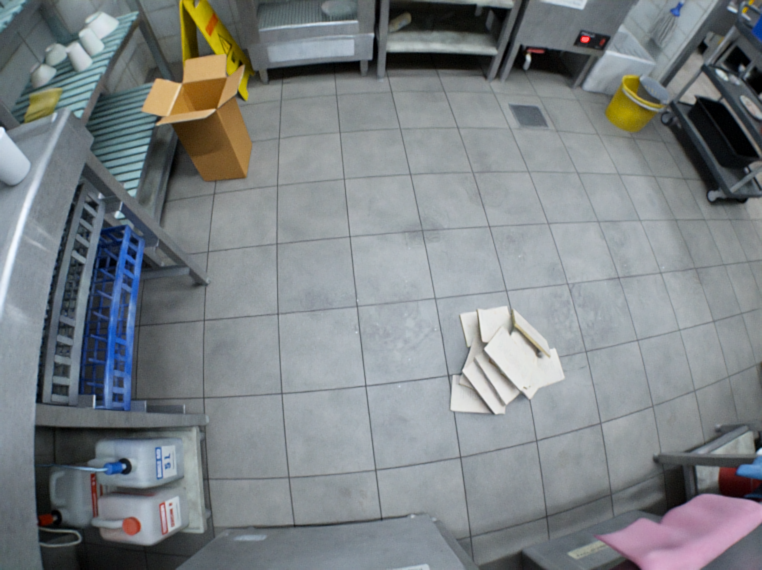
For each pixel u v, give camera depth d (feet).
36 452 2.870
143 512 2.372
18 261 1.294
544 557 2.892
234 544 2.522
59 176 1.598
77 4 3.461
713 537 1.037
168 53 5.850
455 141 5.338
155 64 6.004
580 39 4.840
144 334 4.064
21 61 2.711
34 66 2.699
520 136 5.472
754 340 4.277
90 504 2.448
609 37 4.723
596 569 2.339
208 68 3.849
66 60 2.968
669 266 4.704
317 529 2.942
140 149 3.941
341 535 2.737
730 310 4.467
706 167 5.678
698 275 4.677
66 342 1.851
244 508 3.404
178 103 3.859
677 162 5.618
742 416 3.807
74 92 2.704
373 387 3.968
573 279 4.543
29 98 2.537
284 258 4.504
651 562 1.049
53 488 2.213
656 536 1.272
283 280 4.396
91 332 4.027
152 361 3.948
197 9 4.051
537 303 4.397
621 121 5.638
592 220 4.922
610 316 4.363
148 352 3.985
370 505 3.487
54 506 2.265
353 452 3.697
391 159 5.143
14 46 2.534
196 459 3.213
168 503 2.722
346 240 4.624
